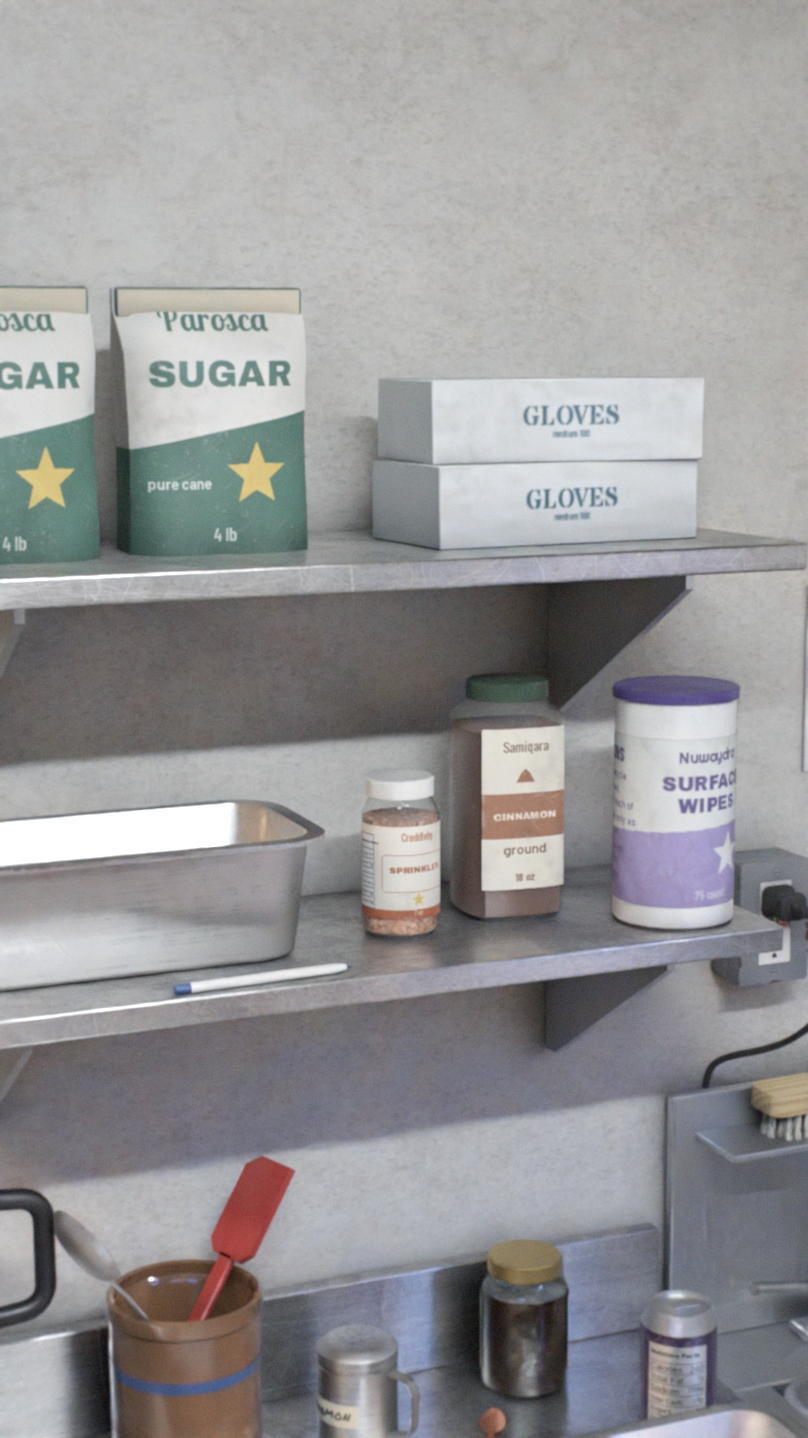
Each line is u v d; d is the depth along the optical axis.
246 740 1.887
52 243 1.758
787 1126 2.069
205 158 1.795
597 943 1.766
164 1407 1.774
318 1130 1.971
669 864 1.791
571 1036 1.991
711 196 1.978
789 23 1.982
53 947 1.641
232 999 1.637
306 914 1.860
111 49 1.752
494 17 1.872
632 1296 2.102
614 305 1.958
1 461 1.578
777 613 2.073
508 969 1.723
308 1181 1.975
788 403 2.042
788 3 1.978
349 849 1.940
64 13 1.734
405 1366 2.017
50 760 1.823
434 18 1.852
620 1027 2.076
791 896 2.024
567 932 1.800
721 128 1.971
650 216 1.958
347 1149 1.985
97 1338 1.895
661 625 2.026
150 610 1.836
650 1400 1.879
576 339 1.948
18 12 1.720
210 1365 1.773
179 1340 1.761
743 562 1.725
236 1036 1.926
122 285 1.785
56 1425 1.893
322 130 1.829
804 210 2.017
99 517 1.807
